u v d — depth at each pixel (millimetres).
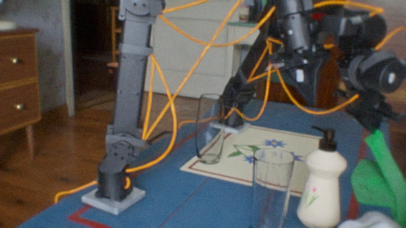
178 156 998
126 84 694
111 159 716
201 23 3623
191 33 3682
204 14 3575
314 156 687
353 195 836
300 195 824
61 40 2933
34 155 2362
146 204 765
